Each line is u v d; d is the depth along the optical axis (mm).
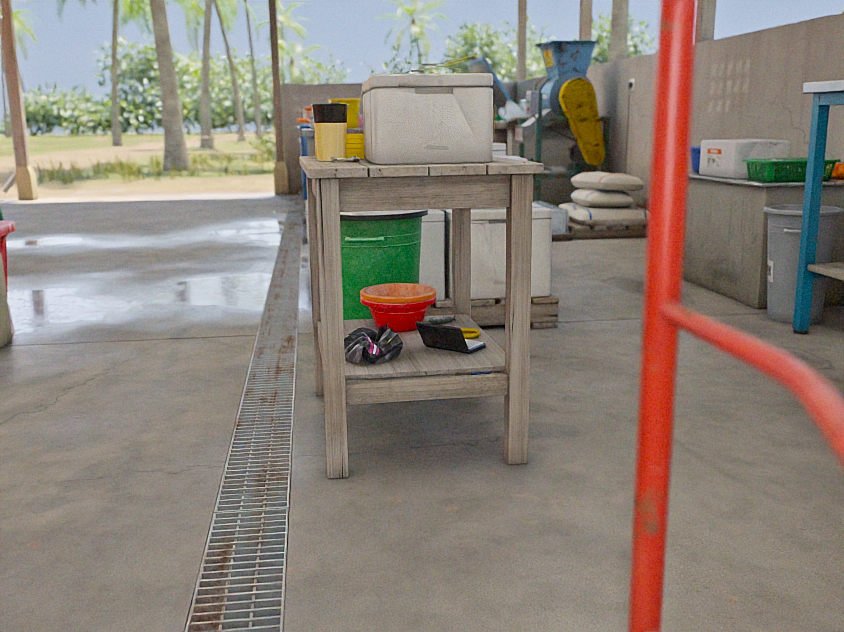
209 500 1694
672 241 622
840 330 2986
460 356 1921
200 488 1751
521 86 9095
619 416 2145
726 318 3190
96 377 2543
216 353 2794
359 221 2470
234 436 2056
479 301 3031
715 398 2273
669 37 592
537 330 3045
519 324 1780
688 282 3911
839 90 2620
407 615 1287
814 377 439
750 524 1562
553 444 1964
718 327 553
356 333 1992
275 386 2432
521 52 9246
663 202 617
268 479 1801
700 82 4968
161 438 2036
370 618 1281
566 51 6095
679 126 604
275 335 3040
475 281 3040
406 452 1928
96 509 1661
